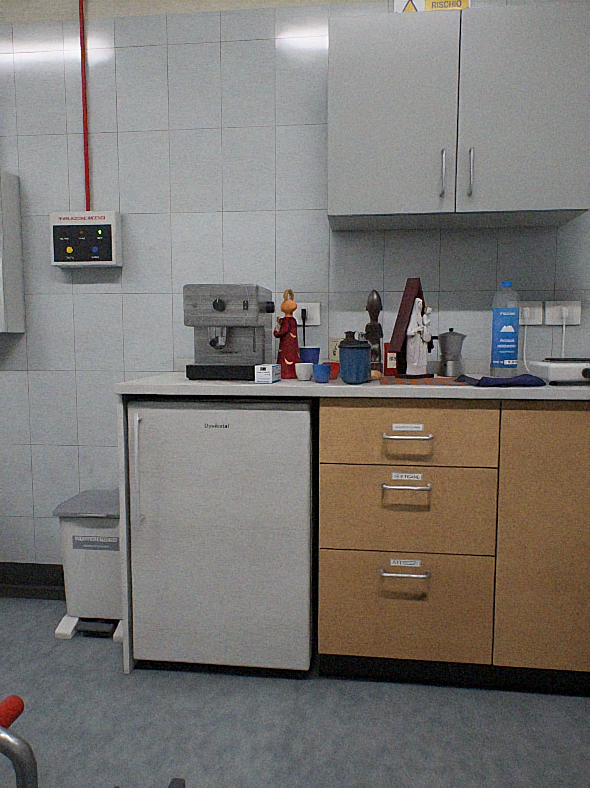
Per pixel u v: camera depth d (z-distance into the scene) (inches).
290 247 90.73
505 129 74.53
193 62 89.82
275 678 74.62
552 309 86.78
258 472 71.45
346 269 90.05
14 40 92.71
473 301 88.31
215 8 88.77
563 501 67.25
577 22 72.44
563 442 66.64
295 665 73.22
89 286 95.06
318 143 88.78
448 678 73.40
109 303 94.94
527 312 86.04
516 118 74.26
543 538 67.90
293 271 91.02
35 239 95.37
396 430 68.66
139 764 59.83
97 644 82.80
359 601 71.17
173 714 67.61
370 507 69.92
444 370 83.45
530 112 74.01
